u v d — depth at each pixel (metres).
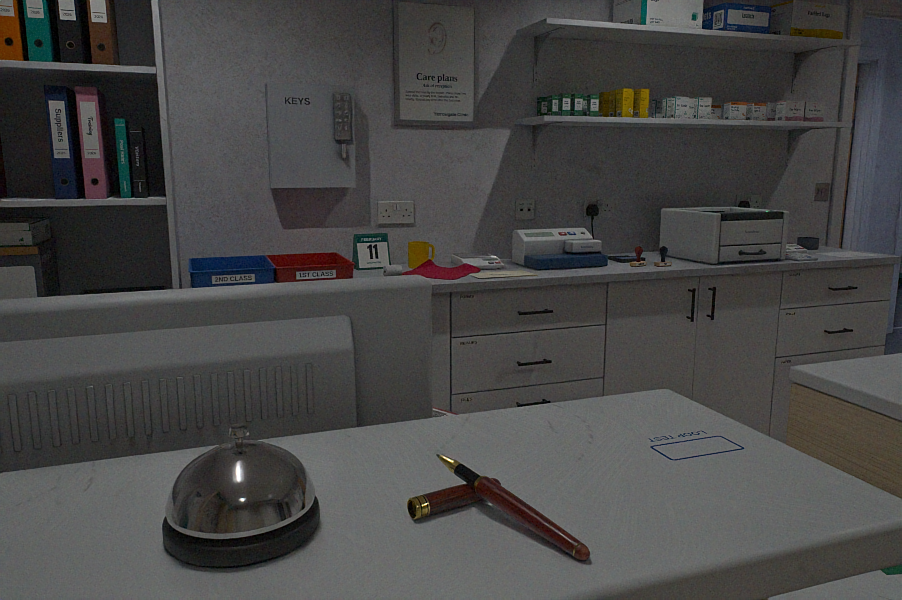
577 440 0.536
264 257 2.567
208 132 2.482
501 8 2.763
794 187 3.406
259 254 2.612
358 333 0.644
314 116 2.516
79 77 2.155
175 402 0.579
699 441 0.534
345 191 2.679
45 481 0.468
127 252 2.431
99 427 0.561
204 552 0.362
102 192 2.082
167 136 2.081
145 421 0.572
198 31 2.417
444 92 2.735
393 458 0.503
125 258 2.433
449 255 2.866
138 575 0.361
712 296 2.698
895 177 5.258
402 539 0.395
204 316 0.592
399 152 2.724
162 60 2.043
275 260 2.593
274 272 2.337
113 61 2.034
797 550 0.390
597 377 2.618
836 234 3.525
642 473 0.479
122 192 2.118
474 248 2.898
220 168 2.515
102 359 0.558
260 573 0.362
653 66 3.034
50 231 2.278
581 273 2.544
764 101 3.260
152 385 0.571
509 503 0.405
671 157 3.143
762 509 0.429
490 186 2.875
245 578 0.358
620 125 2.936
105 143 2.171
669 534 0.400
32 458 0.547
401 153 2.727
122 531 0.404
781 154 3.345
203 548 0.363
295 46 2.530
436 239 2.835
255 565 0.369
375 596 0.343
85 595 0.344
